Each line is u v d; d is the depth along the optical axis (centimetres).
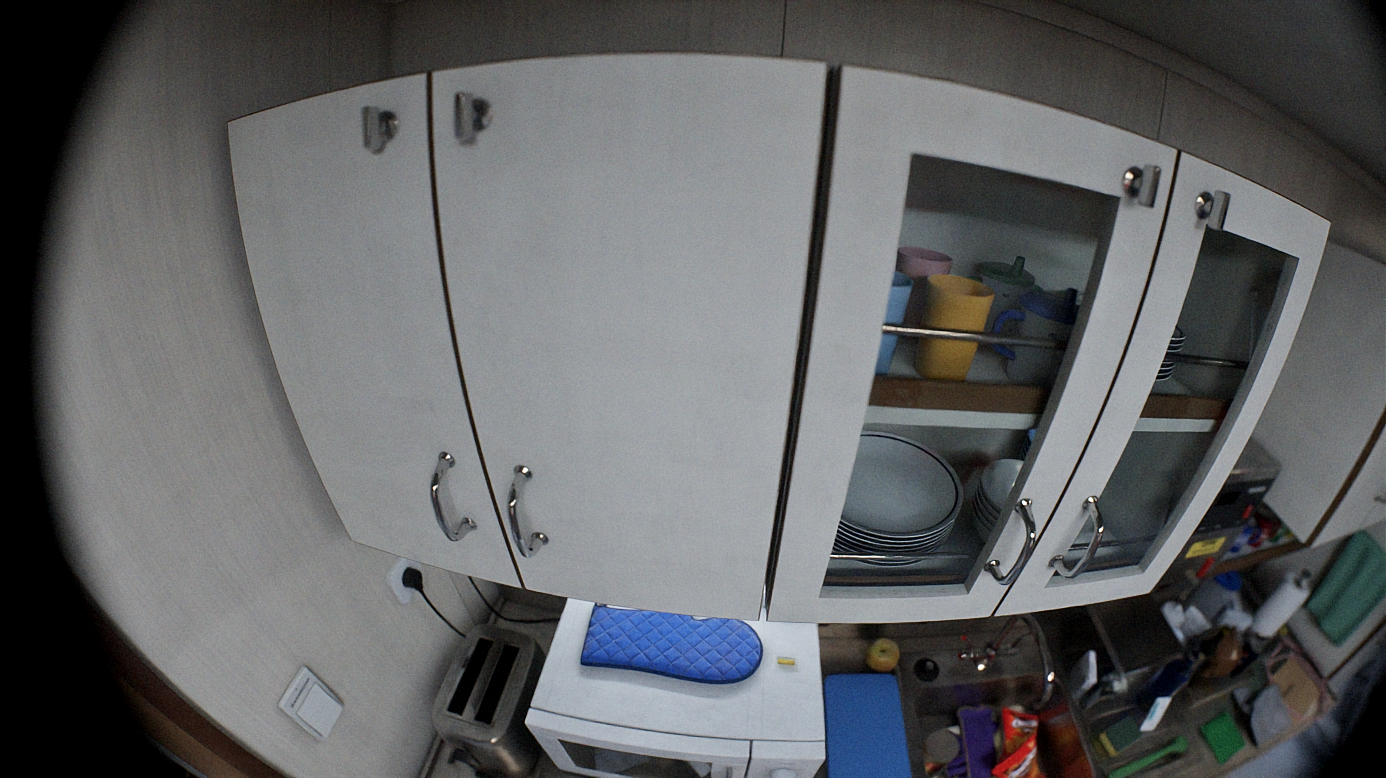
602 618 73.4
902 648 99.3
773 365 38.3
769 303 36.1
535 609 101.7
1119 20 46.5
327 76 43.5
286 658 38.5
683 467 43.1
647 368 38.9
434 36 53.4
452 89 29.4
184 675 22.4
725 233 34.0
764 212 33.3
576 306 36.8
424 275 35.9
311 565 47.0
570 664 66.8
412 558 53.2
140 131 19.9
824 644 100.8
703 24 53.9
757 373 38.7
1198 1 31.1
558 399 40.6
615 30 54.2
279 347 39.9
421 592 69.7
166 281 26.4
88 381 17.7
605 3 52.6
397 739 56.8
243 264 36.8
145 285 23.9
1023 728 82.2
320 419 43.8
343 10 42.1
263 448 40.8
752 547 47.4
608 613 74.6
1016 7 49.5
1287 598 72.1
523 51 55.2
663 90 29.8
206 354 32.4
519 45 54.8
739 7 52.8
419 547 51.9
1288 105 44.6
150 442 24.6
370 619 57.7
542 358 38.9
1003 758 77.5
